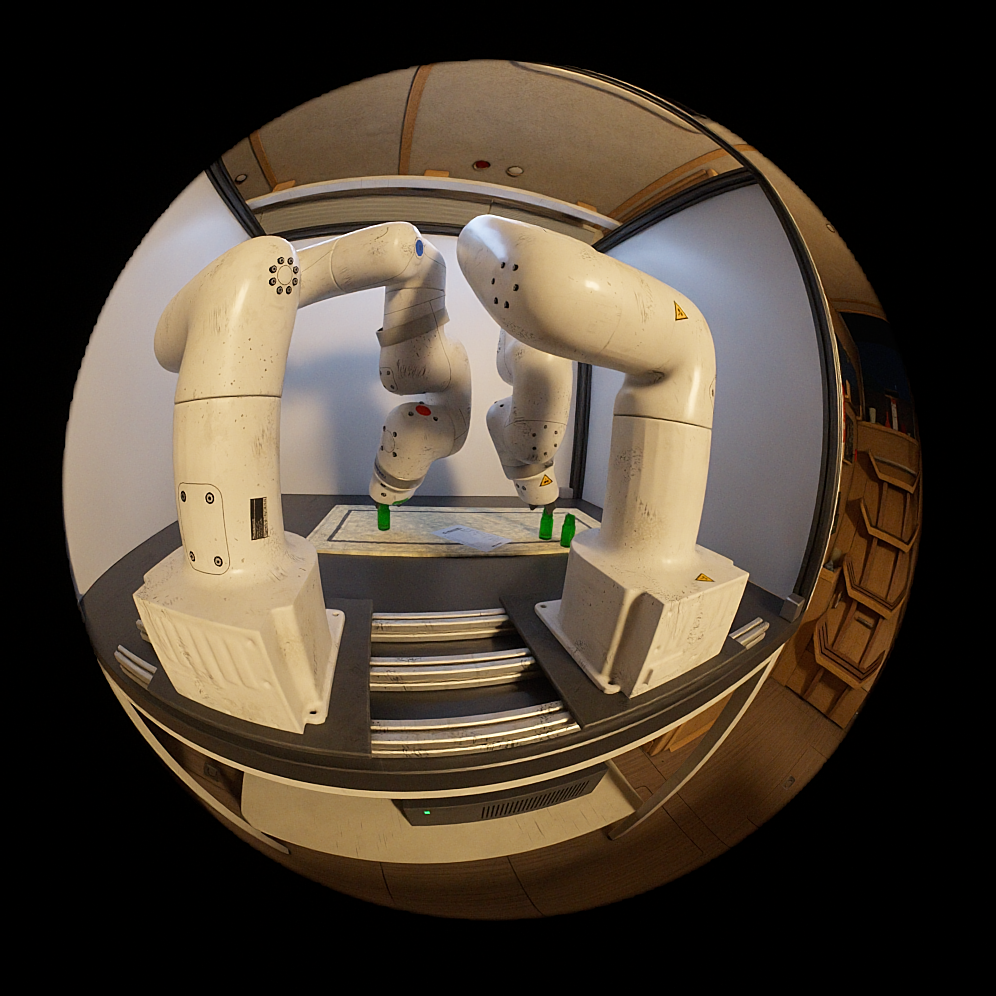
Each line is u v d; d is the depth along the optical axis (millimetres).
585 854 392
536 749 161
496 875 333
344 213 839
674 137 320
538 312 160
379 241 242
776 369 326
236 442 131
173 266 224
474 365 809
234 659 103
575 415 903
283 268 123
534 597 320
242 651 105
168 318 107
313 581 175
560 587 400
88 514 133
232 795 316
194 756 361
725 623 194
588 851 403
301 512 609
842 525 922
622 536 222
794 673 839
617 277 151
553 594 328
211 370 111
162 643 89
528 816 452
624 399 216
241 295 108
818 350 222
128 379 219
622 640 186
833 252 292
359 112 296
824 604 786
